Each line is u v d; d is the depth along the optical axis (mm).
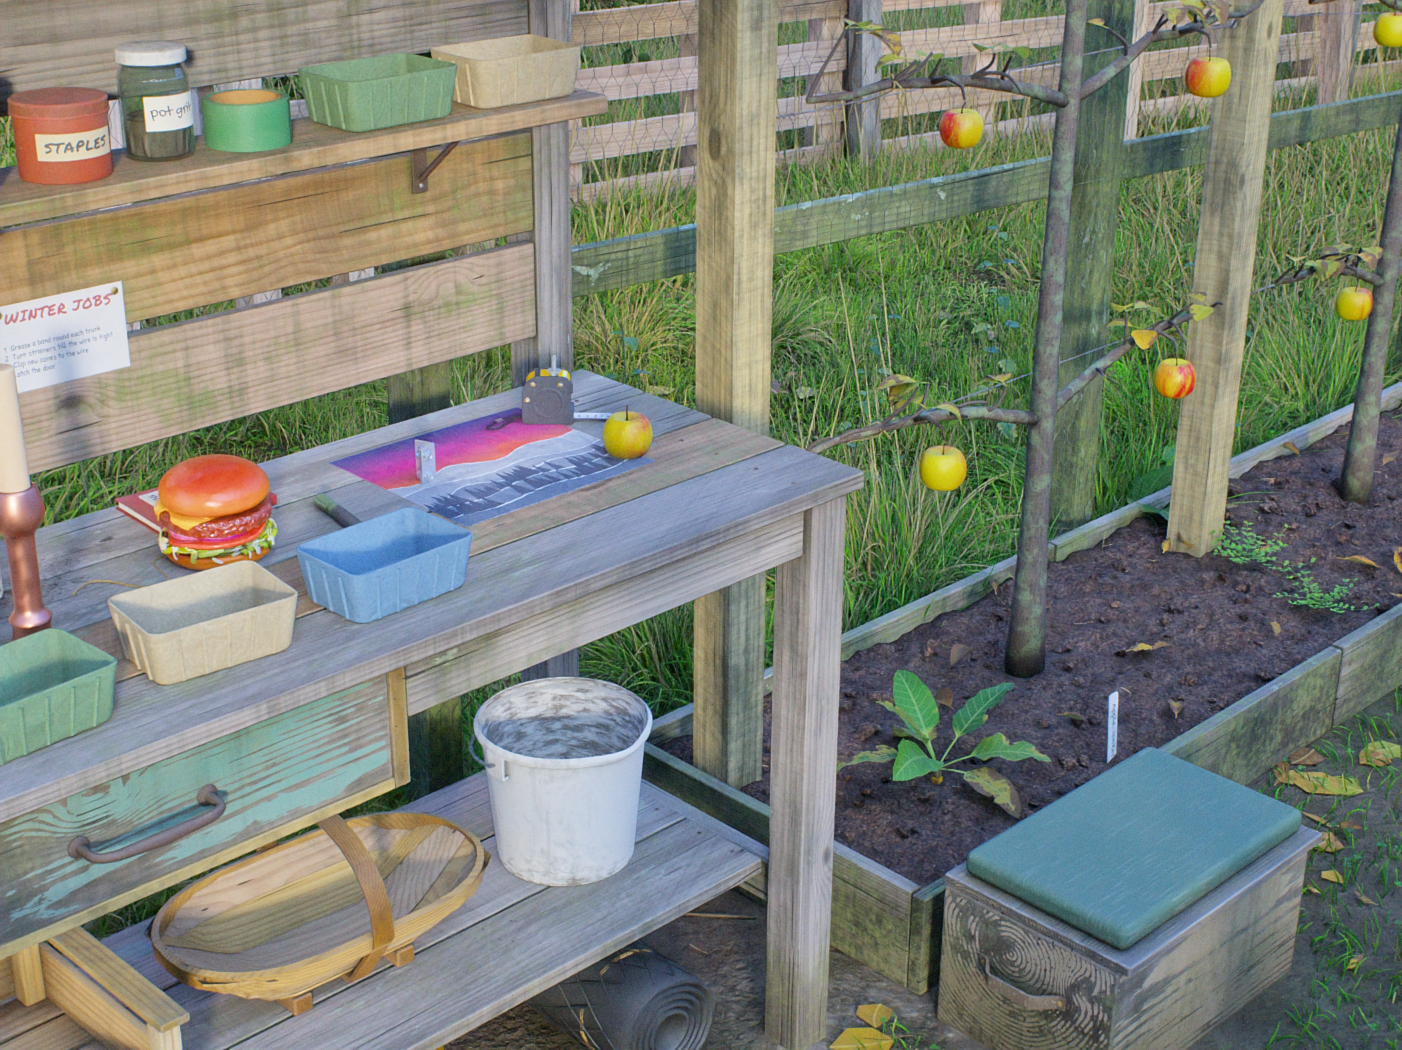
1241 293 3639
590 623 2168
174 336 2263
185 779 1852
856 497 4125
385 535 2104
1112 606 3607
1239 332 3673
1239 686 3340
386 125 2234
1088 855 2622
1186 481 3780
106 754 1761
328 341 2412
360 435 2471
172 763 1837
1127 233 6121
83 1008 2237
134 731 1799
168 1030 2053
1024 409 4623
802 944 2598
